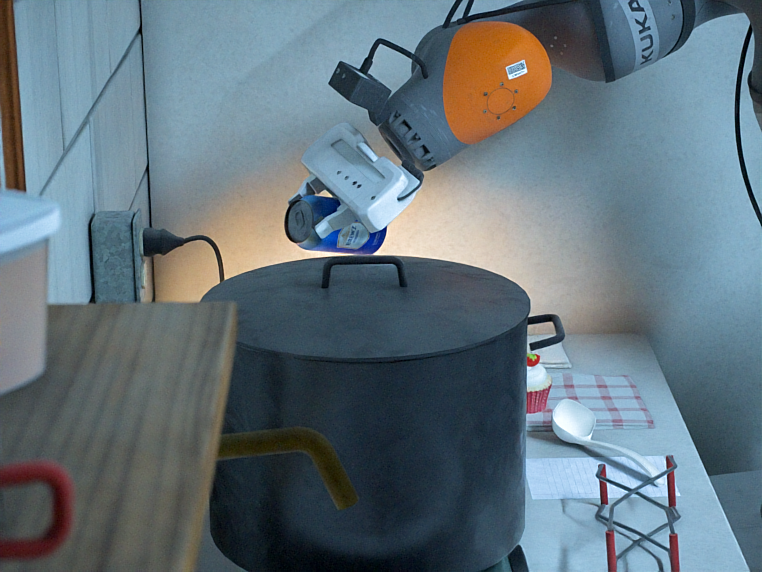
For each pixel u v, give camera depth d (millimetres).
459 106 2284
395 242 2890
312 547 1886
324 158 2364
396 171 2261
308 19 2788
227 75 2811
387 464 1853
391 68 2811
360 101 2254
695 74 2820
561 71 2816
